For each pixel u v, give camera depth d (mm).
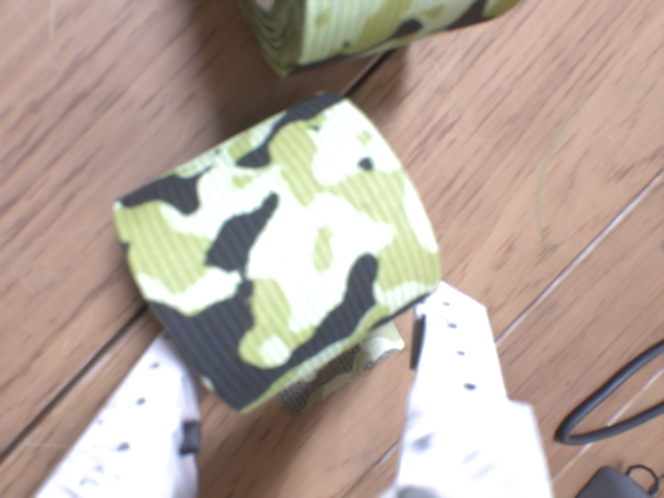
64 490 60
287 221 72
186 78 104
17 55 91
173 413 73
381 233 75
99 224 109
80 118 99
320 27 67
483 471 51
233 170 76
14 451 123
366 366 155
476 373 79
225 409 143
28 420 121
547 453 228
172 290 69
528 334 186
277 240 71
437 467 51
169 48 100
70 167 102
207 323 70
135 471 62
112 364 123
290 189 73
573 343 200
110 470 63
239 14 103
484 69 132
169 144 108
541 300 182
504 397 73
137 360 126
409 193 75
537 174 155
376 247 75
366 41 77
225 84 107
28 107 95
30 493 129
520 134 146
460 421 57
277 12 76
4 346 111
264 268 71
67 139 99
